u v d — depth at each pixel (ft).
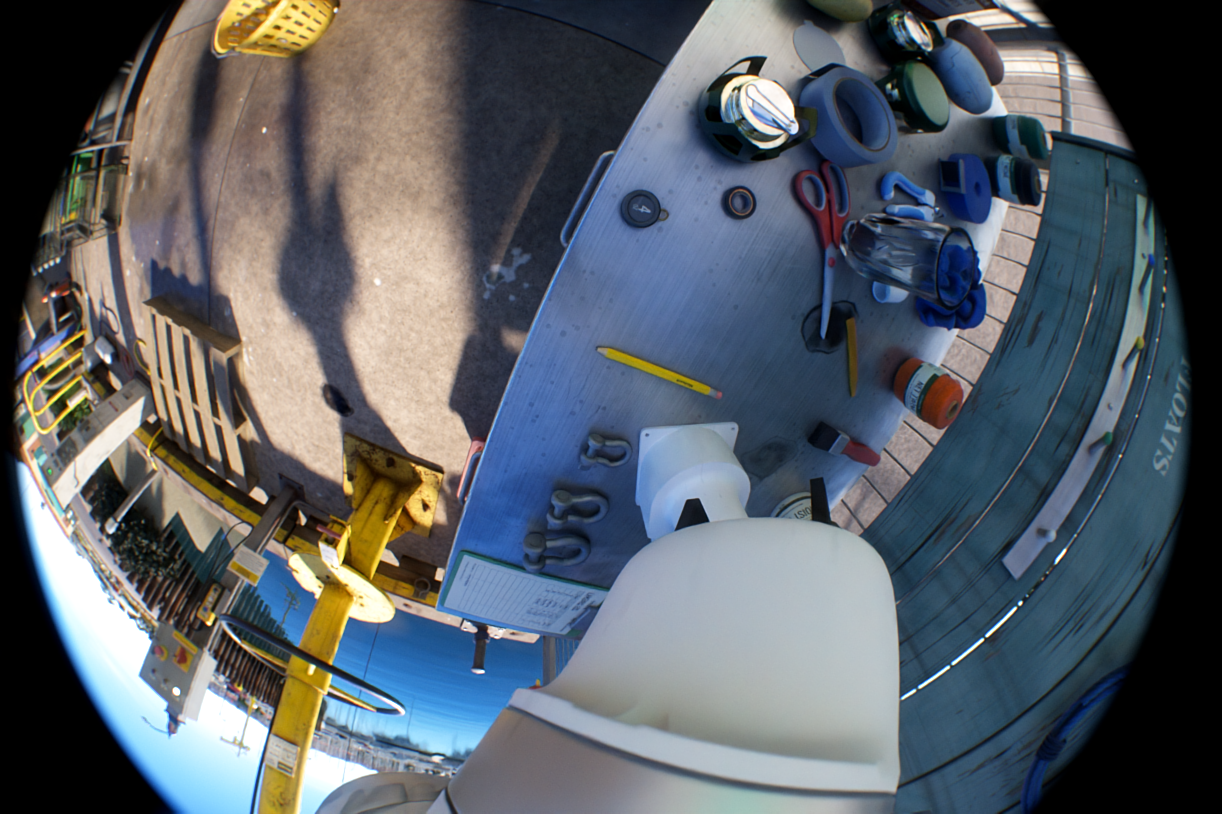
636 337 1.176
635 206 0.932
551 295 1.079
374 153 2.710
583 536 1.662
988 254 1.020
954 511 1.098
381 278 3.476
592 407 1.299
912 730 0.697
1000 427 0.956
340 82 2.089
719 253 1.047
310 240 3.049
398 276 3.500
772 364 1.272
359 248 3.245
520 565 1.755
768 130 0.695
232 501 4.161
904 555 1.283
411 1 1.681
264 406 4.052
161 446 3.360
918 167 0.842
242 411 3.970
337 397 4.160
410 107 2.513
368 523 4.036
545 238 3.511
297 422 4.276
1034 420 0.763
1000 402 0.979
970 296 1.052
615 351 1.175
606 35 2.329
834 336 1.227
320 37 1.582
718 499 1.101
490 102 2.652
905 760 0.605
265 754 0.982
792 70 0.700
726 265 1.069
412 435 4.594
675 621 0.174
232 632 1.846
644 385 1.271
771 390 1.332
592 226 0.980
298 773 1.097
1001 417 0.960
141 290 2.289
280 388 3.952
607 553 1.750
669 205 0.961
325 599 2.917
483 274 3.634
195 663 1.330
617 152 0.871
